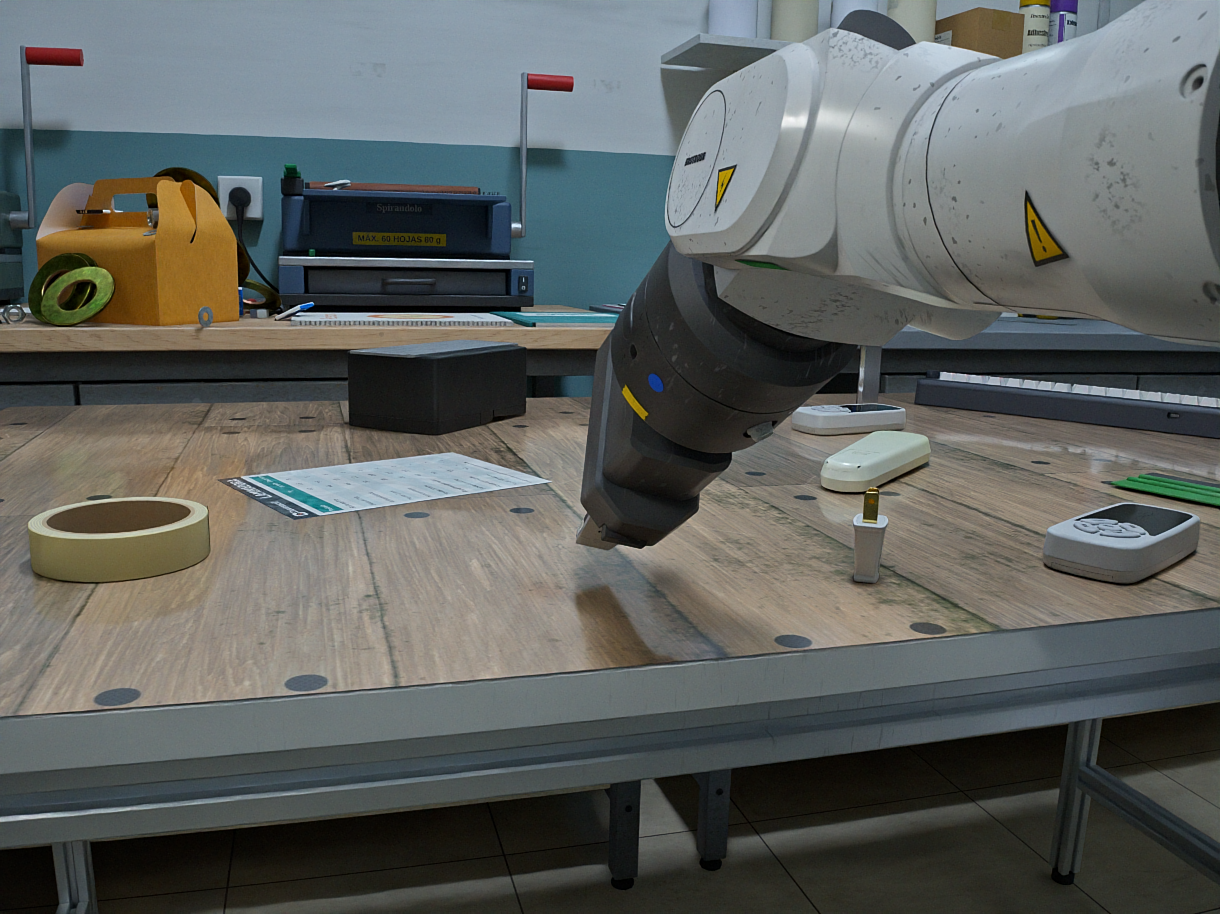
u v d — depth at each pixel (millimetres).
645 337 416
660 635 467
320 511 678
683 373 405
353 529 637
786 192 279
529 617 486
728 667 443
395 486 758
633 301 433
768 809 1870
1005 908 1574
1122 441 1049
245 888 1585
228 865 1645
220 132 1908
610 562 580
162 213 1266
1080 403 1173
